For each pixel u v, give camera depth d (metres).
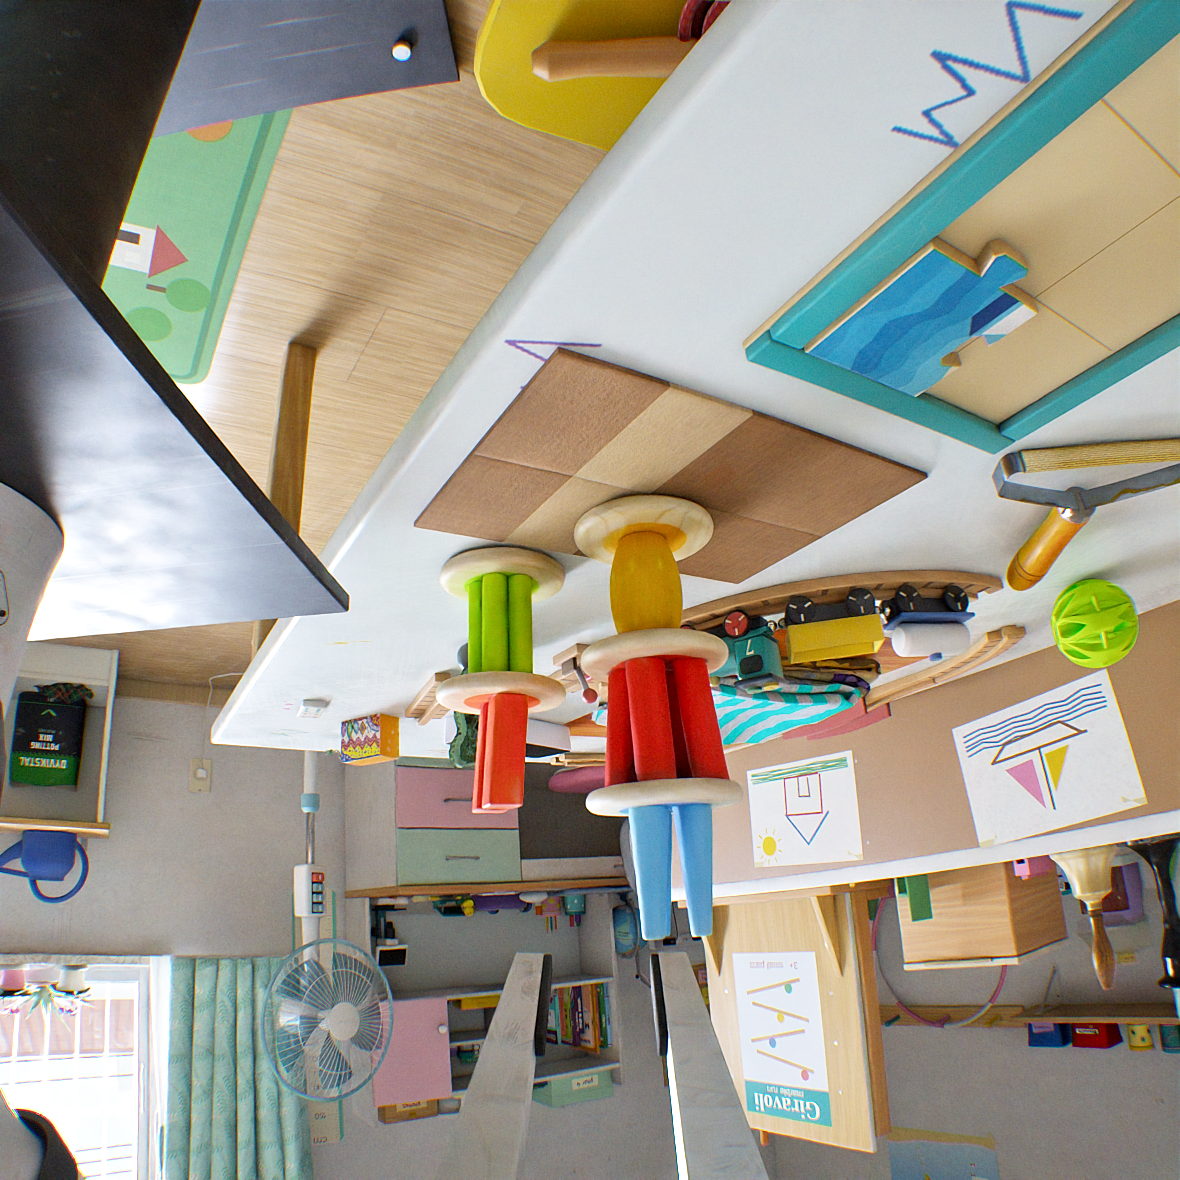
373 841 2.529
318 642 0.629
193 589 0.426
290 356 1.116
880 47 0.193
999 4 0.179
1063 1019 2.156
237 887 2.574
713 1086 0.137
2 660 0.311
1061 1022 2.159
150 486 0.321
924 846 0.932
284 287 1.019
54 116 0.367
